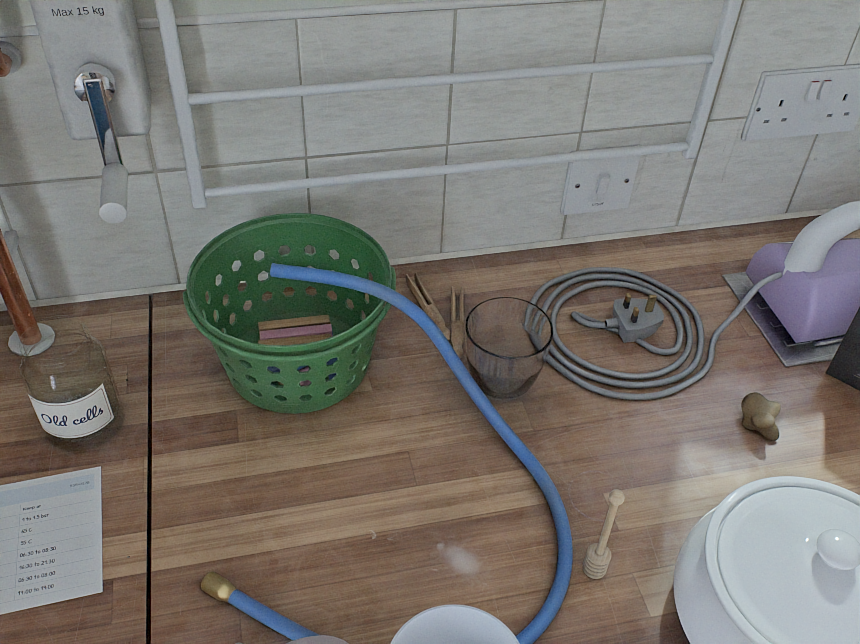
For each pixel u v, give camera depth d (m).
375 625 0.703
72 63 0.707
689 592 0.677
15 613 0.699
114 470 0.801
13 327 0.928
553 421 0.863
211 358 0.907
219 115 0.850
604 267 1.026
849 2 0.921
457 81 0.841
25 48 0.765
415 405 0.871
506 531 0.770
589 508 0.791
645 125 0.975
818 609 0.624
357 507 0.782
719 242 1.079
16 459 0.806
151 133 0.848
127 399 0.863
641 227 1.081
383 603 0.717
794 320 0.926
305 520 0.771
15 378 0.877
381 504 0.786
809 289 0.905
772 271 0.956
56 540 0.747
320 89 0.815
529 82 0.902
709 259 1.054
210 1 0.772
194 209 0.918
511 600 0.723
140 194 0.891
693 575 0.681
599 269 1.024
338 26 0.815
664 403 0.885
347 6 0.802
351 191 0.947
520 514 0.783
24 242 0.900
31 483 0.787
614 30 0.882
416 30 0.834
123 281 0.962
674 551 0.762
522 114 0.927
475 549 0.756
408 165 0.940
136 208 0.901
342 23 0.813
